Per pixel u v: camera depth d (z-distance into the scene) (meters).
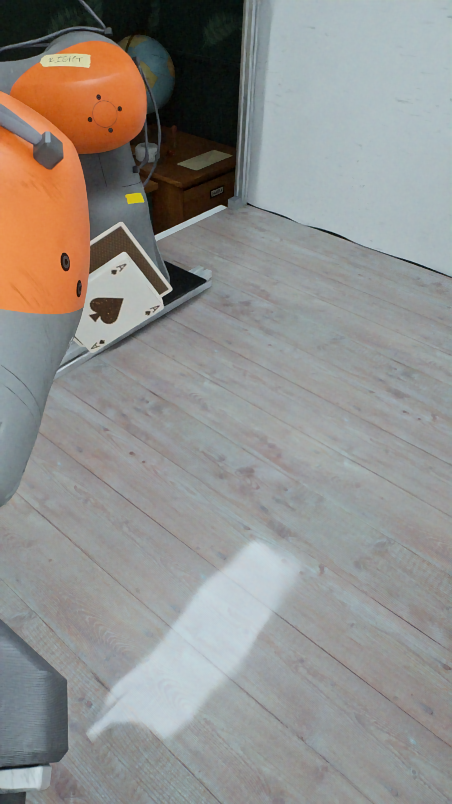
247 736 0.552
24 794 0.145
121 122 0.811
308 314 1.146
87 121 0.793
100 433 0.862
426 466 0.838
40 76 0.768
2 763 0.133
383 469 0.830
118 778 0.520
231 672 0.598
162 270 1.111
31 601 0.649
